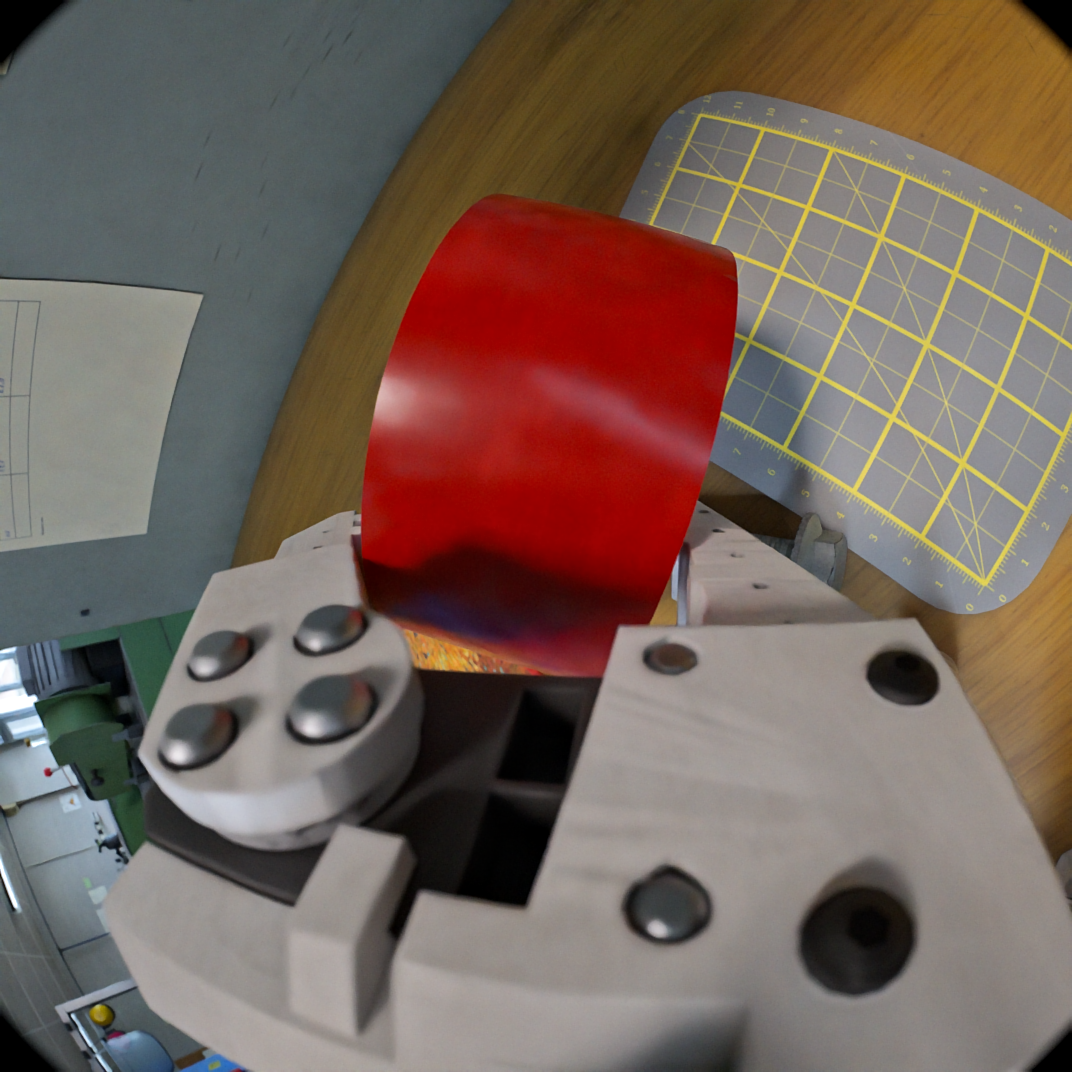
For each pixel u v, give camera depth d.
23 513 0.228
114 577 0.333
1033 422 0.102
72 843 3.247
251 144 0.182
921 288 0.115
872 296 0.125
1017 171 0.086
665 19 0.140
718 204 0.147
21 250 0.133
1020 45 0.064
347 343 0.275
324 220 0.248
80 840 3.335
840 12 0.101
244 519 0.387
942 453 0.121
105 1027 0.779
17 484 0.213
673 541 0.069
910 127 0.104
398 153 0.239
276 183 0.210
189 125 0.152
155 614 0.401
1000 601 0.114
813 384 0.141
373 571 0.081
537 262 0.069
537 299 0.067
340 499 0.294
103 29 0.083
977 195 0.096
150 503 0.313
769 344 0.147
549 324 0.066
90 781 0.688
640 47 0.150
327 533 0.095
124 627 0.747
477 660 0.240
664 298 0.068
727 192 0.144
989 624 0.118
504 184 0.199
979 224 0.099
